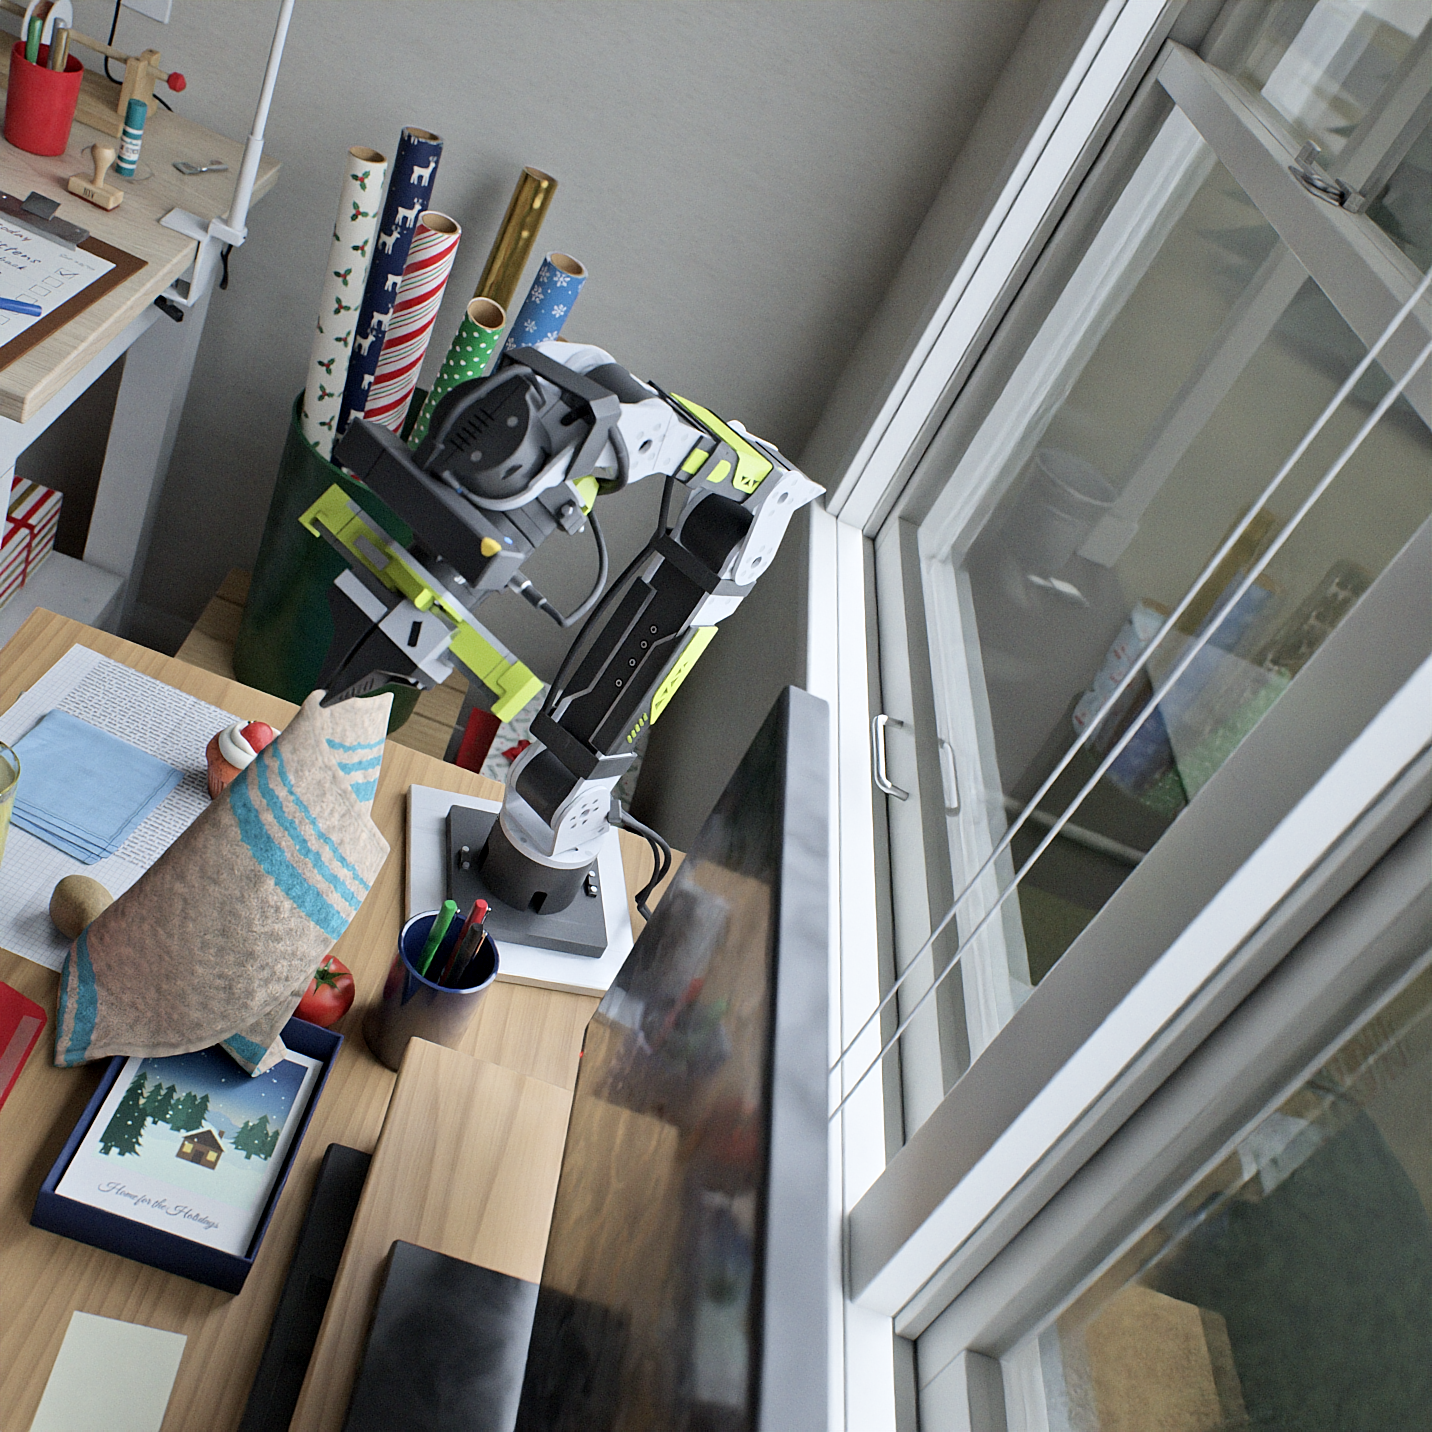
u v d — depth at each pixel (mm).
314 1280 970
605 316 2060
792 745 799
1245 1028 731
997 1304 853
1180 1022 757
